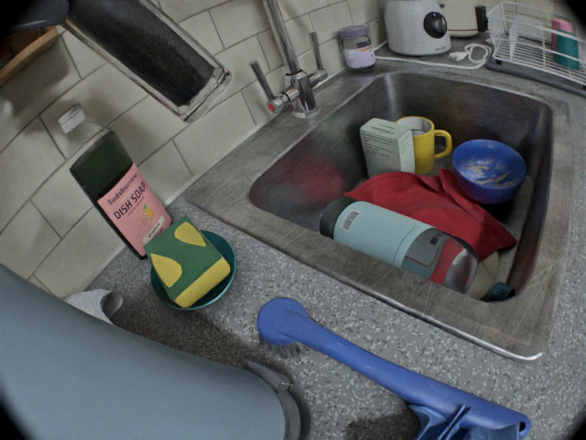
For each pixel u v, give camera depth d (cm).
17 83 23.6
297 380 24.0
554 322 19.3
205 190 47.0
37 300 6.8
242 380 15.8
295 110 54.5
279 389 19.1
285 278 31.9
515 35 56.9
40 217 32.3
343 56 68.1
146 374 9.3
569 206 25.8
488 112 52.0
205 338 29.2
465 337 21.9
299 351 25.9
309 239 34.3
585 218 24.2
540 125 44.0
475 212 49.7
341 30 59.6
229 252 33.8
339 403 21.7
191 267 29.5
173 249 32.0
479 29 67.4
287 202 51.5
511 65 52.8
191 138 47.9
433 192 57.2
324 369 24.1
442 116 60.6
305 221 55.9
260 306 30.3
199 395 11.2
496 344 20.3
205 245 31.0
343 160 59.2
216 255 29.5
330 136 54.8
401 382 19.0
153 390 9.0
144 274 38.2
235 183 45.9
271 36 51.6
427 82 57.6
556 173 29.6
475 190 47.7
